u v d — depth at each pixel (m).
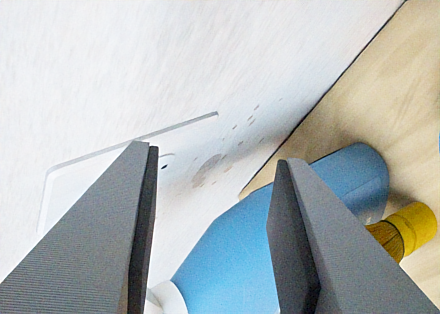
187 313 0.291
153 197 0.084
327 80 0.400
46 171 0.257
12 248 0.321
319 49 0.331
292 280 0.077
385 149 0.382
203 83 0.275
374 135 0.387
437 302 0.375
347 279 0.065
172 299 0.290
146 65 0.225
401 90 0.358
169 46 0.222
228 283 0.297
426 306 0.062
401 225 0.340
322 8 0.280
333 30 0.317
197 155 0.374
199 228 0.620
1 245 0.306
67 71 0.195
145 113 0.265
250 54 0.277
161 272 0.742
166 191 0.407
